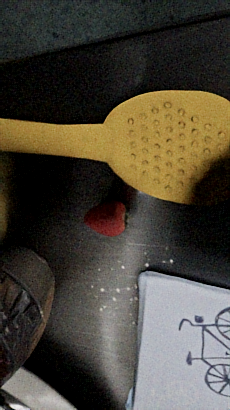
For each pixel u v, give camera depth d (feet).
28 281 0.958
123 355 1.145
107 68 0.757
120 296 1.036
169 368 1.043
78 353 1.219
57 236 1.016
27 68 0.819
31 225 1.031
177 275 0.934
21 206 1.012
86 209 0.939
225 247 0.850
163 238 0.898
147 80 0.740
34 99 0.848
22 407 1.089
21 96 0.856
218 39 0.664
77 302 1.109
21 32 3.649
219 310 0.899
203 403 1.069
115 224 0.838
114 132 0.788
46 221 1.005
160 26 0.734
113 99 0.783
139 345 1.049
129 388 1.209
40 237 1.040
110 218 0.835
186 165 0.774
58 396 1.182
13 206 1.022
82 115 0.824
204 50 0.679
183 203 0.836
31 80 0.829
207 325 0.934
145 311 0.972
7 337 0.855
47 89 0.825
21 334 0.890
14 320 0.878
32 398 1.128
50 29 3.535
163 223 0.879
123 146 0.802
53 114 0.849
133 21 3.246
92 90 0.790
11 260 0.980
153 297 0.945
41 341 1.260
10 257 0.992
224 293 0.883
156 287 0.929
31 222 1.026
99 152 0.819
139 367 1.079
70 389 1.330
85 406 1.346
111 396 1.263
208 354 0.984
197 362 1.009
